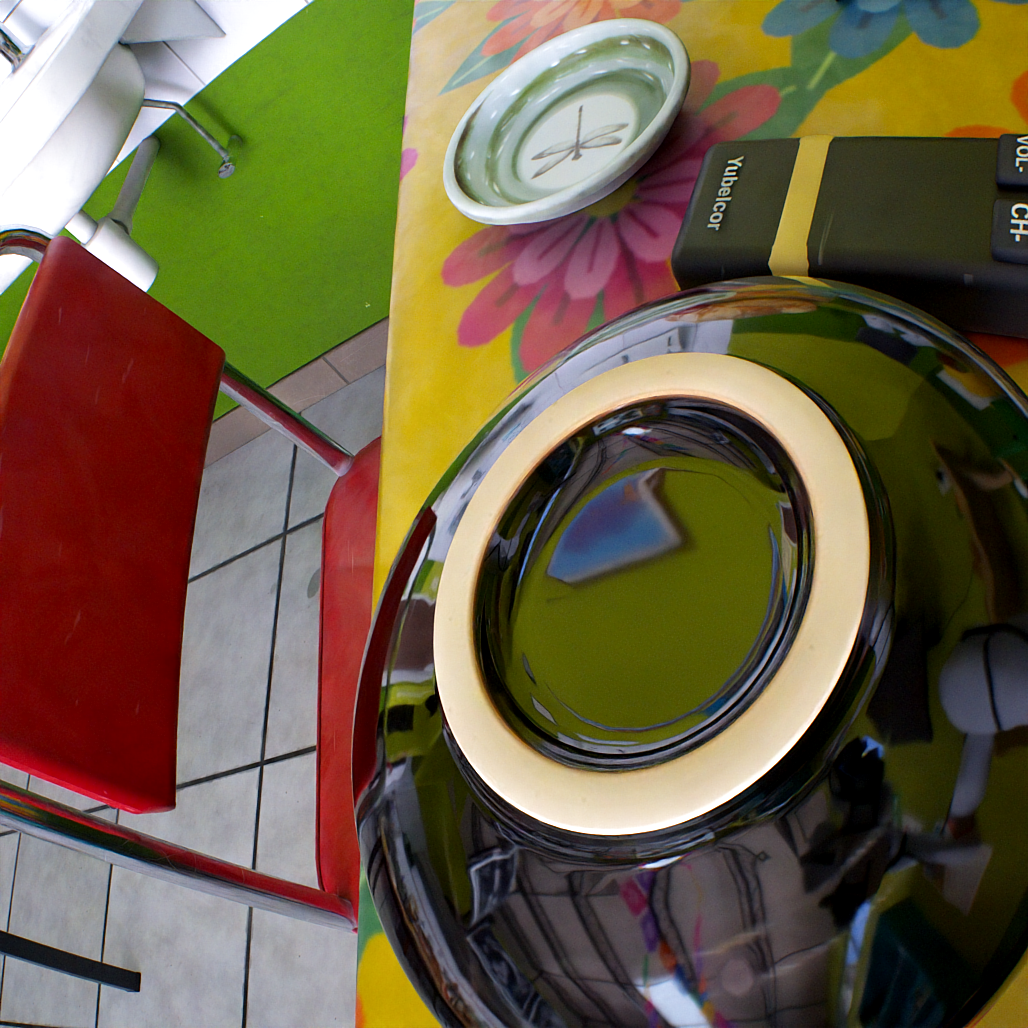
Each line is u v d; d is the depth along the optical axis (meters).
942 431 0.117
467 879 0.136
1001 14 0.204
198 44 1.055
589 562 0.142
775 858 0.108
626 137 0.265
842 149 0.194
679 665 0.126
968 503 0.111
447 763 0.143
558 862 0.125
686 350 0.147
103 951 1.456
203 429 0.615
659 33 0.256
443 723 0.146
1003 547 0.107
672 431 0.140
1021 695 0.101
